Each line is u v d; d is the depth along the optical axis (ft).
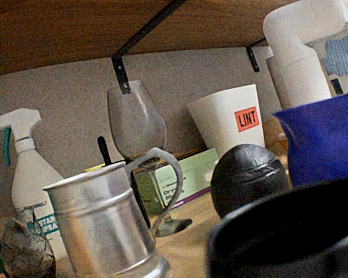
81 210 0.792
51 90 2.051
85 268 0.792
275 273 0.242
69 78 2.152
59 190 0.806
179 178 0.988
